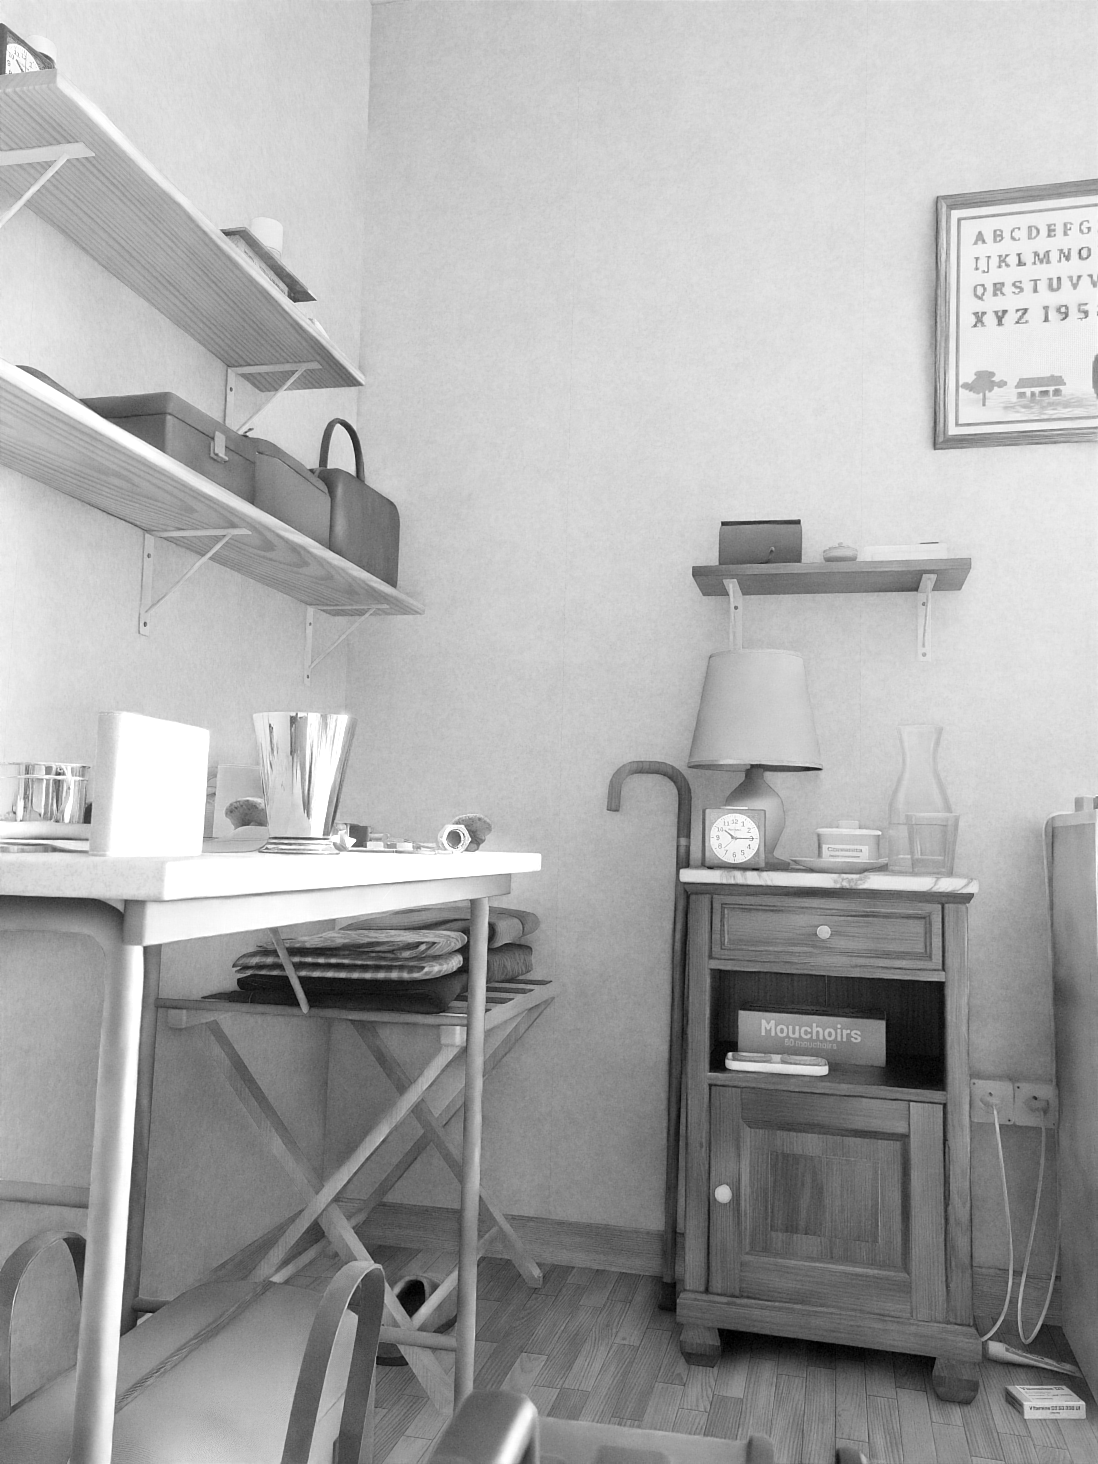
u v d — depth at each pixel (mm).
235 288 1612
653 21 2316
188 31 1780
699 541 2199
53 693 1474
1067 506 2056
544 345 2306
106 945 724
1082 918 1743
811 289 2195
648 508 2228
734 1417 1592
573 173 2326
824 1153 1727
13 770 1049
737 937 1777
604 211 2303
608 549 2238
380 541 2113
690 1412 1601
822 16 2239
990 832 2035
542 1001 1993
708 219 2254
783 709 1919
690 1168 1762
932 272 2147
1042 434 2067
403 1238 2192
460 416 2333
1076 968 1787
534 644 2254
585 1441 444
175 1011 1646
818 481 2159
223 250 1509
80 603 1525
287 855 903
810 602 2142
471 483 2315
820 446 2164
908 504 2118
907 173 2175
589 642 2230
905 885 1716
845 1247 1709
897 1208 1698
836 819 2096
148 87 1678
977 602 2075
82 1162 1540
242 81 1936
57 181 1365
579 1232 2119
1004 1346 1788
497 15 2394
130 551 1631
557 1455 434
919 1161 1690
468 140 2384
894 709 2090
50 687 1469
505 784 2242
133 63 1643
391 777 2296
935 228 2154
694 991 1784
